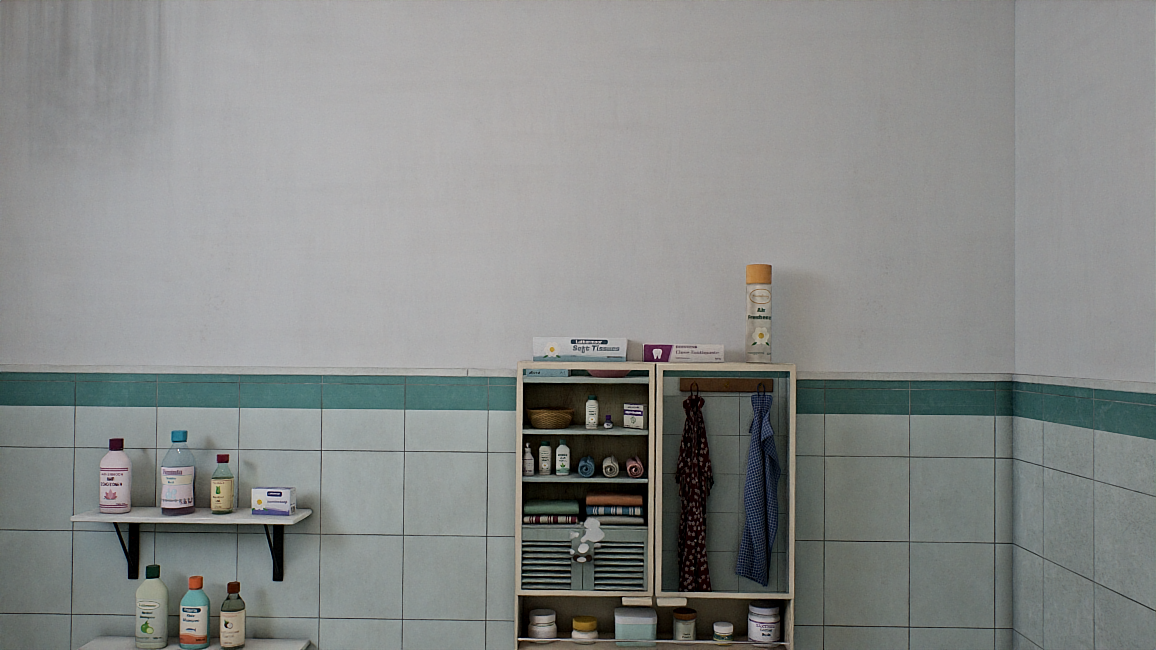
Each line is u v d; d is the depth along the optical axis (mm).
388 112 2154
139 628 2050
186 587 2137
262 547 2135
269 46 2162
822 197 2128
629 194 2138
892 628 2099
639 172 2138
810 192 2128
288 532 2134
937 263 2119
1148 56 1608
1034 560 1993
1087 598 1777
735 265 2129
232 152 2160
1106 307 1733
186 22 2168
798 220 2128
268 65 2162
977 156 2121
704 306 2129
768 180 2131
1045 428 1949
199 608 2049
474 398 2129
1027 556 2025
